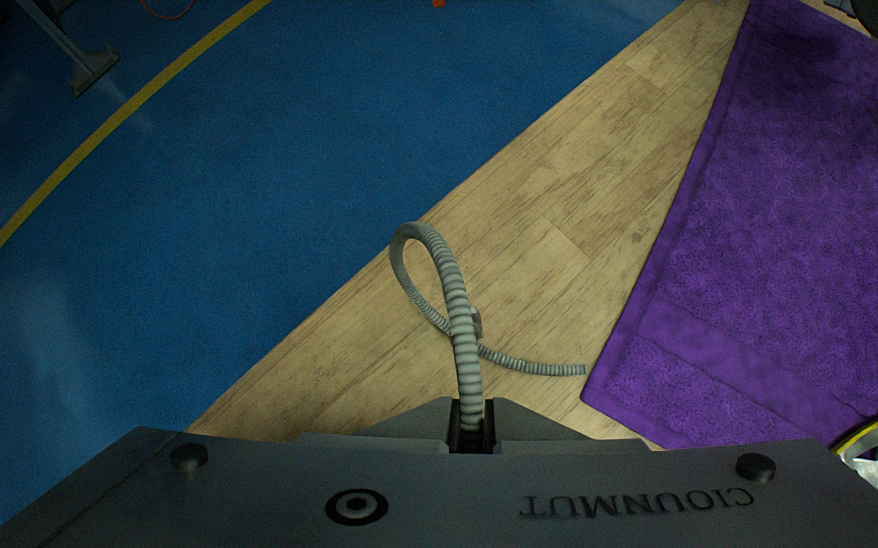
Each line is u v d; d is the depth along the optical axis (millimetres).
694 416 248
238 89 1551
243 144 1469
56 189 1546
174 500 58
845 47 312
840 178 279
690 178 292
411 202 1328
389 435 102
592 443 88
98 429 1231
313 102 1485
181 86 1603
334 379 284
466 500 61
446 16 1539
